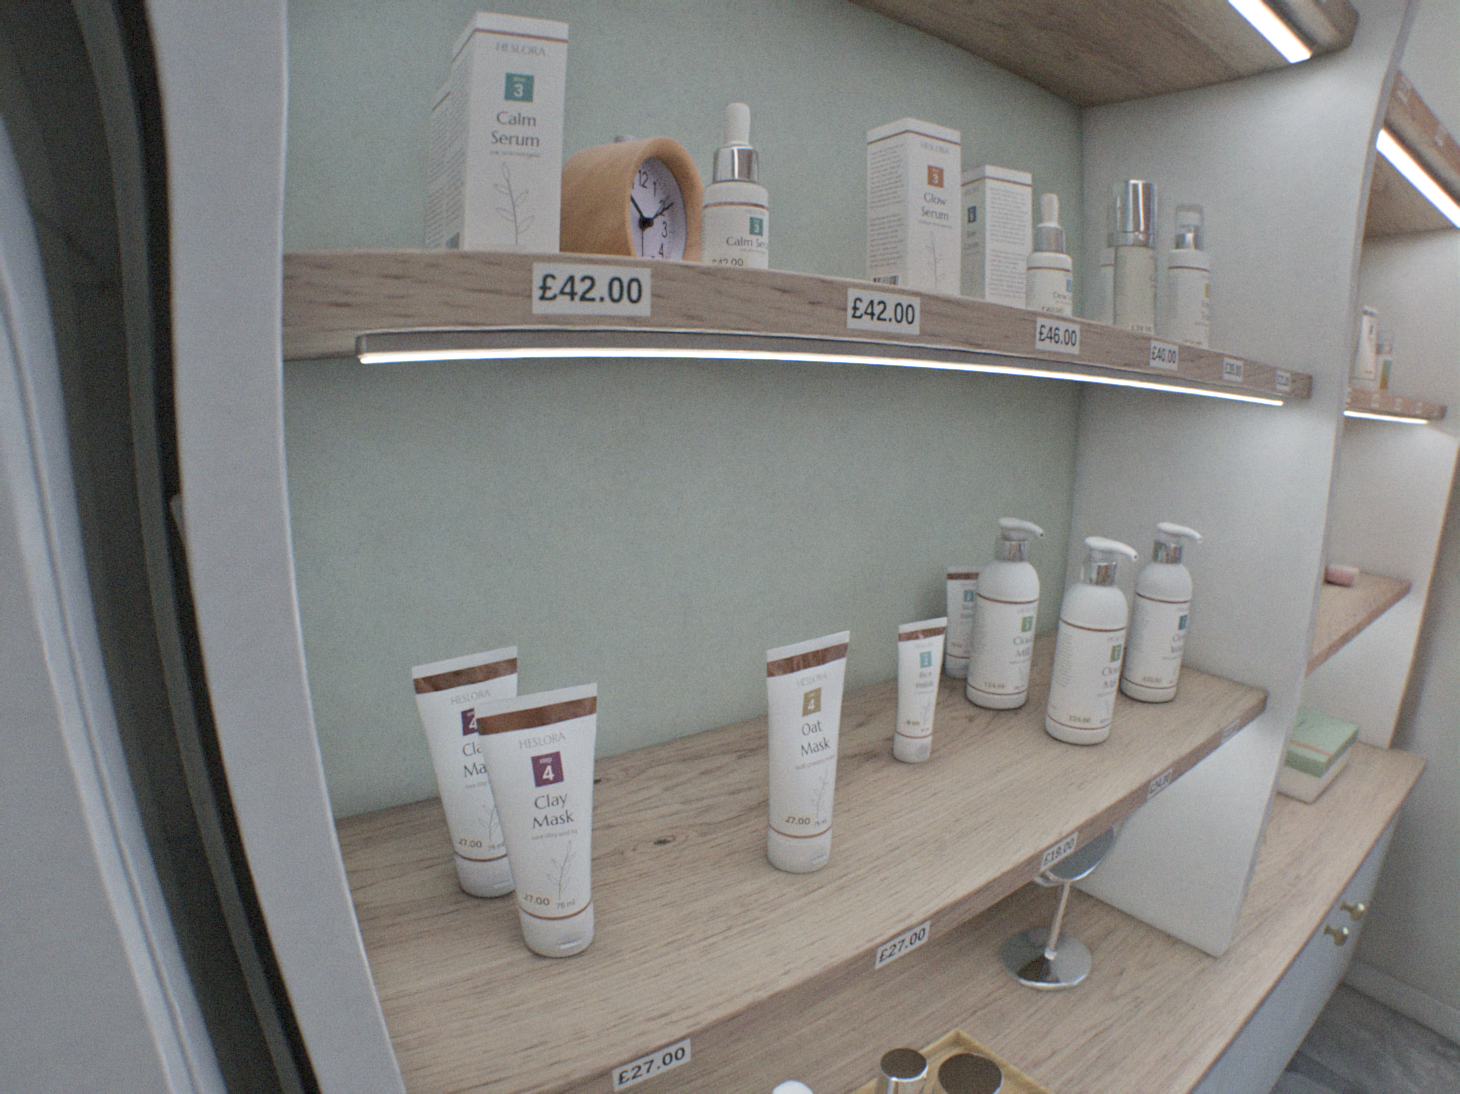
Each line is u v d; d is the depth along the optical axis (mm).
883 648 796
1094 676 636
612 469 590
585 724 398
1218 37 594
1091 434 909
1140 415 850
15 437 131
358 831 504
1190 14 562
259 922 516
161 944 179
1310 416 683
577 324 254
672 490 623
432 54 443
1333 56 609
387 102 436
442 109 350
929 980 835
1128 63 673
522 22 278
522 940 412
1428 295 1168
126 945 153
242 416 176
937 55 683
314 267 202
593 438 576
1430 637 1320
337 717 507
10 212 140
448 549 531
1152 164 772
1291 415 700
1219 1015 726
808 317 305
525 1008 360
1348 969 1479
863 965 417
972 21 630
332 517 481
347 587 496
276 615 191
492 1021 348
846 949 414
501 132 287
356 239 449
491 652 439
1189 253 658
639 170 446
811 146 626
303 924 208
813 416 686
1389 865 1411
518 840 384
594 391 569
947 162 430
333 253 205
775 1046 742
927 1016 778
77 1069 152
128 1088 159
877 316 324
